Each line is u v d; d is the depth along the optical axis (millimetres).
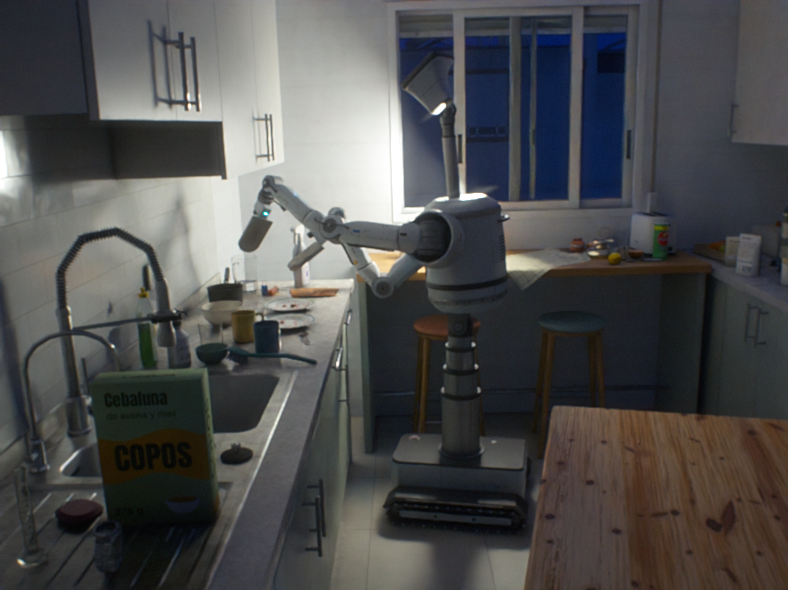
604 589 1302
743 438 1893
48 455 1602
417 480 3022
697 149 3790
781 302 2771
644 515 1542
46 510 1378
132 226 2295
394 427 3964
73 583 1150
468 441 3024
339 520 2816
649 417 2048
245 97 2444
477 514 2931
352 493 3263
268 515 1336
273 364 2192
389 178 3839
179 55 1711
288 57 3707
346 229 2771
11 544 1264
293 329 2561
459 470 2973
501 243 2828
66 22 1210
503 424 3960
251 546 1237
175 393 1266
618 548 1426
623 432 1956
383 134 3789
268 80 2884
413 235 2653
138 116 1433
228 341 2442
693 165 3809
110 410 1265
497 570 2666
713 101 3735
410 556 2771
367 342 3530
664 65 3698
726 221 3873
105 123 2098
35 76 1230
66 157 1846
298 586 1747
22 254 1618
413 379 4086
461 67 3722
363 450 3694
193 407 1274
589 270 3380
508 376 4078
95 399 1259
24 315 1621
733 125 3747
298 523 1777
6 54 1223
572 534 1481
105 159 2094
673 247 3586
